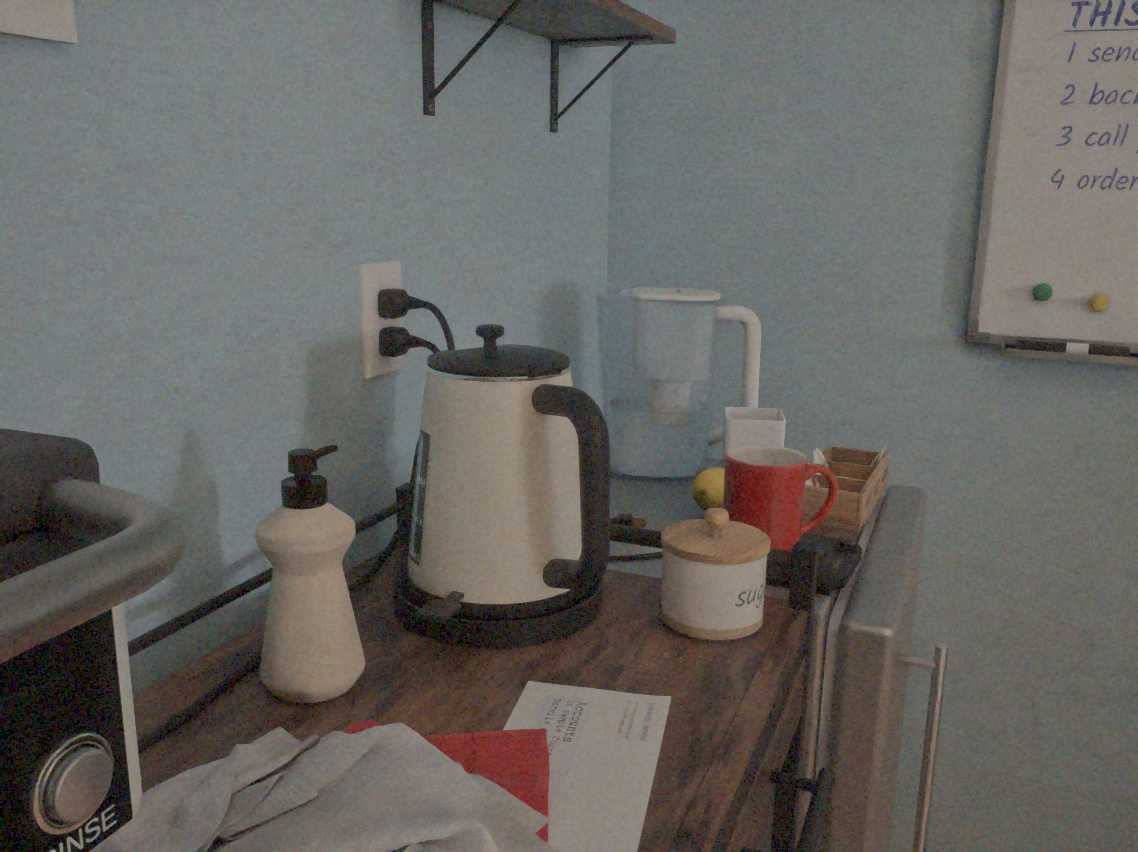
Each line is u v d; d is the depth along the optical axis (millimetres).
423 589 803
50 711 225
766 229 1477
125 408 709
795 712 826
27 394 634
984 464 1429
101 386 687
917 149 1374
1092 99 1269
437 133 1063
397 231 1011
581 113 1423
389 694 702
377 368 995
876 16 1358
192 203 747
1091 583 1408
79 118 648
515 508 769
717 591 779
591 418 720
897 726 1169
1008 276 1352
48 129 627
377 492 1028
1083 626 1424
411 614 799
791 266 1475
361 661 707
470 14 1101
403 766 569
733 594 781
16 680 215
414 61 1007
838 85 1396
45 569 179
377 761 578
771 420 1270
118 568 189
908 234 1402
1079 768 1469
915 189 1386
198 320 766
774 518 959
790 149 1440
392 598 864
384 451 1033
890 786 1164
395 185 999
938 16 1329
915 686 1539
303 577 670
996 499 1433
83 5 641
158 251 721
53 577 178
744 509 965
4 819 216
